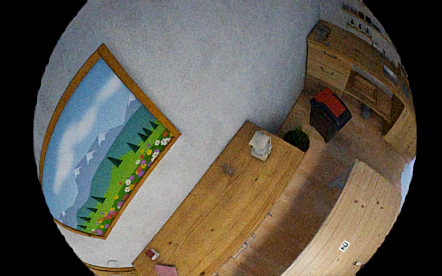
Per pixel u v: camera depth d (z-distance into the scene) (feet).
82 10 0.527
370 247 1.906
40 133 0.695
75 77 0.878
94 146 1.341
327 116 4.843
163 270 2.632
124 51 1.220
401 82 2.912
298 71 5.362
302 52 4.870
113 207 1.835
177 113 2.175
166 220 3.230
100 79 1.125
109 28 0.958
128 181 1.915
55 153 0.922
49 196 0.814
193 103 2.319
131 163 1.849
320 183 5.351
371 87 5.142
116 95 1.339
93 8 0.654
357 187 2.876
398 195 2.156
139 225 2.550
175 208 3.289
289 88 5.348
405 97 2.678
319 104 4.961
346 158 5.421
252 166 3.363
